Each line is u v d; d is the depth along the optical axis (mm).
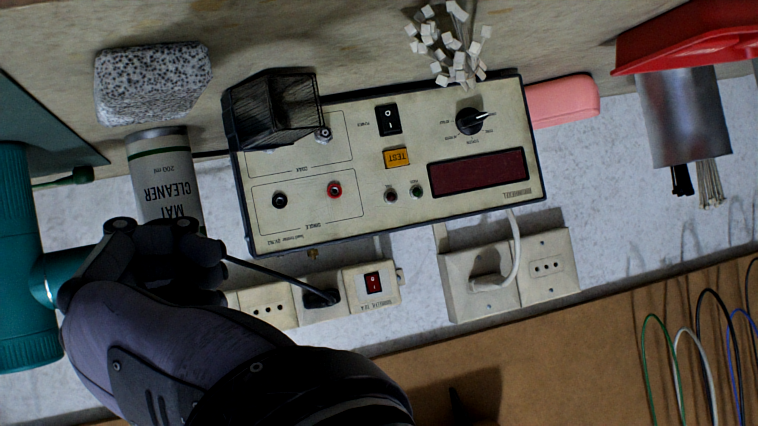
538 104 618
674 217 893
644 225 879
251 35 305
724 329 883
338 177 482
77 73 303
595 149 867
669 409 851
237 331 175
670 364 855
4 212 388
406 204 492
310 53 360
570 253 813
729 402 878
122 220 240
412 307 787
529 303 794
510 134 515
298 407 146
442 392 770
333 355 162
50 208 690
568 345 817
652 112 640
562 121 658
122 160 601
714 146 612
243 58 342
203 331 175
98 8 230
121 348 182
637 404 838
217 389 159
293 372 152
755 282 903
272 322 710
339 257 769
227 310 182
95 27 248
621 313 840
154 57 282
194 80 289
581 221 854
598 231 860
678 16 403
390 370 756
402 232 790
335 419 151
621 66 455
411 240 792
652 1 382
